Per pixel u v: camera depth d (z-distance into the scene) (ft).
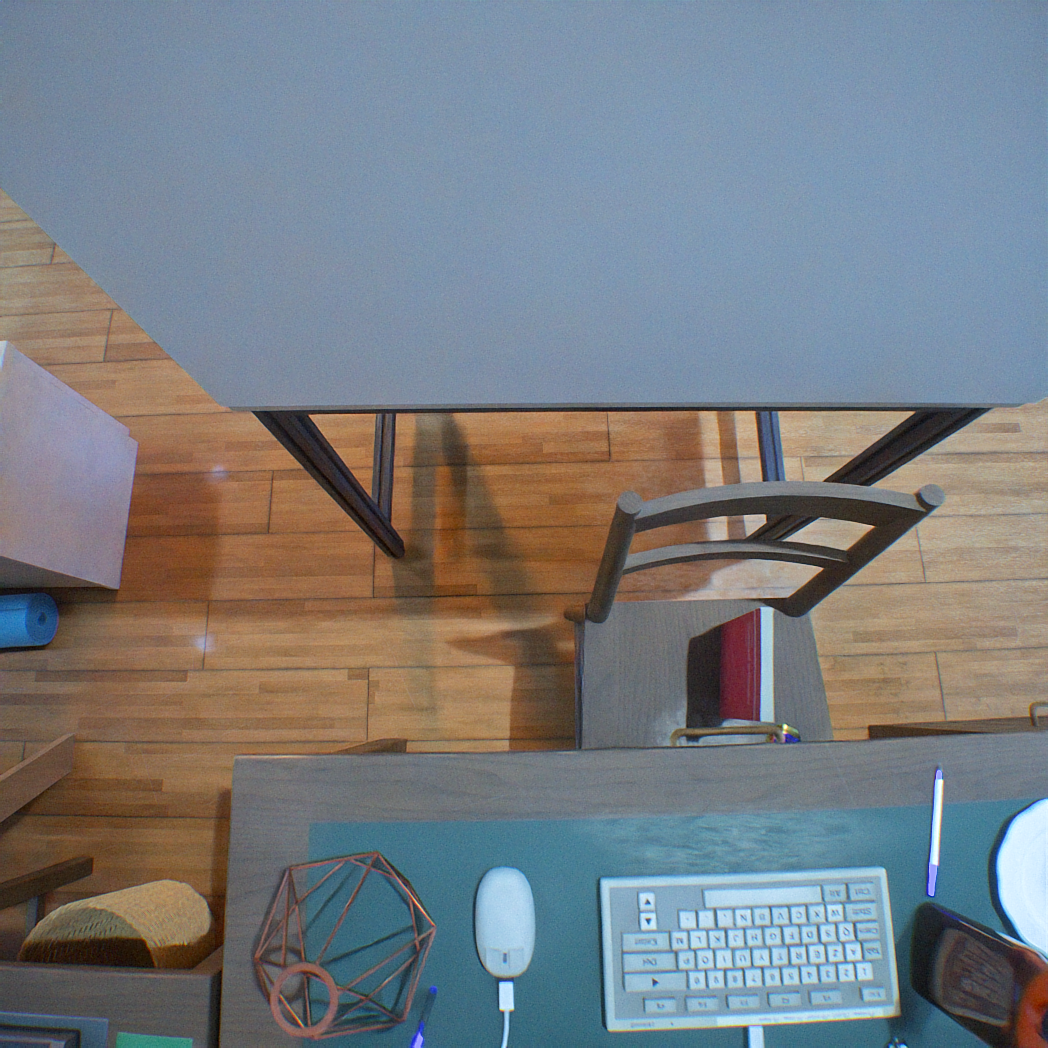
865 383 2.175
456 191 1.353
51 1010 2.482
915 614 5.009
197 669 5.017
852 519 2.608
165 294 1.692
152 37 1.007
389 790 2.472
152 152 1.236
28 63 1.038
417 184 1.333
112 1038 2.455
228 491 5.385
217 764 4.833
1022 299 1.688
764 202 1.374
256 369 2.093
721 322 1.829
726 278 1.634
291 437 2.865
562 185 1.336
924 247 1.500
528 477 5.361
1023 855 2.324
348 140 1.221
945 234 1.454
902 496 2.388
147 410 5.592
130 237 1.473
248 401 2.320
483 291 1.694
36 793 4.456
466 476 5.374
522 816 2.439
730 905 2.273
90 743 4.886
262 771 2.497
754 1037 2.190
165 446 5.502
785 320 1.814
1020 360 2.003
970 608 5.011
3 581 4.809
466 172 1.302
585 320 1.825
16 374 4.113
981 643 4.939
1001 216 1.389
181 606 5.146
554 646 5.010
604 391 2.250
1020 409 5.432
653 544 5.197
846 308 1.752
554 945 2.321
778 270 1.599
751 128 1.189
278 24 0.994
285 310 1.772
